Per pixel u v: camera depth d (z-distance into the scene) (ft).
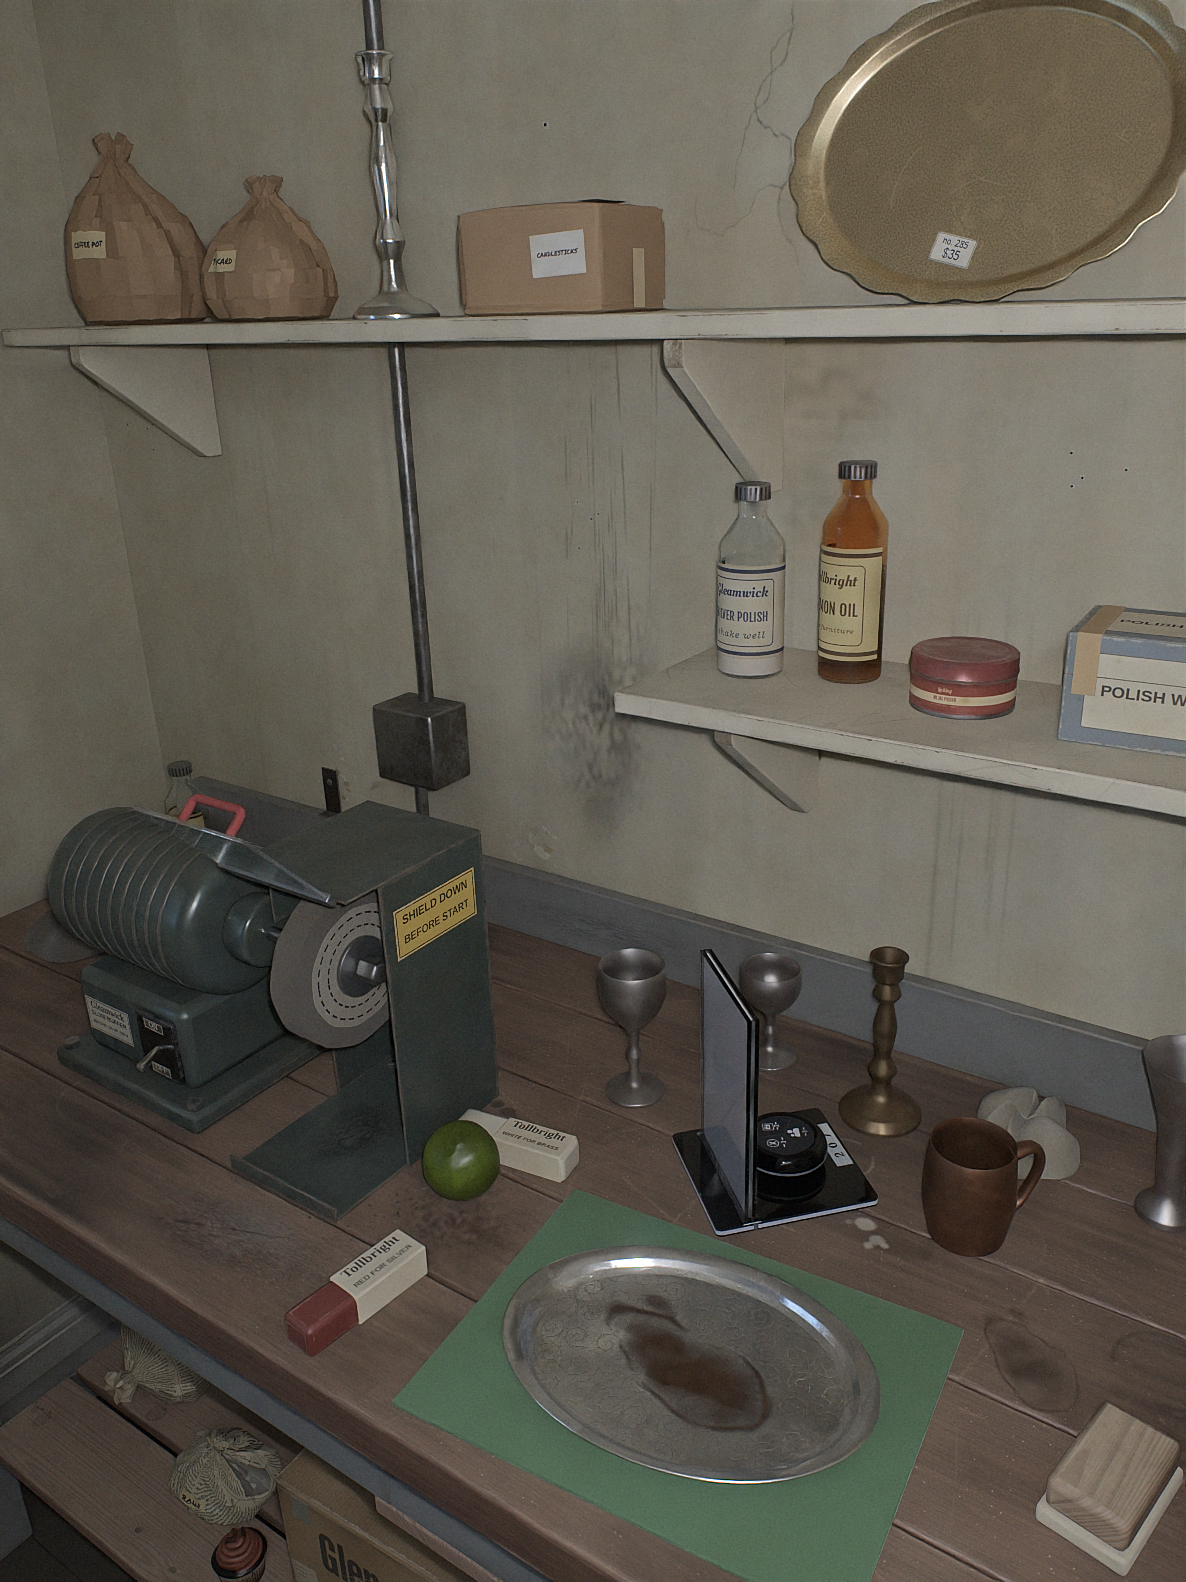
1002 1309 3.275
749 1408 2.984
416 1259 3.405
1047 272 3.182
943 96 3.335
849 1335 3.136
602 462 4.397
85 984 4.338
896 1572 2.610
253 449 5.405
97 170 4.717
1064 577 3.613
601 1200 3.698
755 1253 3.493
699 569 4.310
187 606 6.028
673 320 3.264
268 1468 5.298
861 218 3.478
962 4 3.267
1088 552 3.552
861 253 3.482
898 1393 3.018
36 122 5.413
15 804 5.926
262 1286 3.430
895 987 3.870
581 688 4.782
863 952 4.429
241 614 5.812
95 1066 4.338
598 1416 2.976
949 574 3.806
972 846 4.054
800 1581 2.584
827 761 4.263
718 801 4.581
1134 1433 2.758
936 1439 2.910
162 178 5.194
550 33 3.987
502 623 4.906
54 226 5.564
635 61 3.855
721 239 3.880
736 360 3.632
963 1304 3.295
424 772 5.094
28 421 5.631
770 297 3.850
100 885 4.098
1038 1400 3.004
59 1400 5.818
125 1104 4.242
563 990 4.859
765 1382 3.054
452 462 4.789
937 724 3.403
